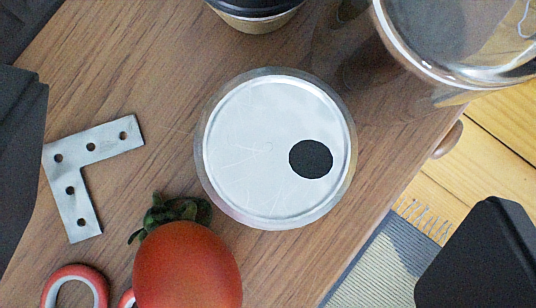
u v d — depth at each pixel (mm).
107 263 316
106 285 309
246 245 317
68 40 312
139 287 261
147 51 313
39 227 314
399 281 1143
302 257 318
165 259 259
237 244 317
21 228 92
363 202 318
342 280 1140
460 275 103
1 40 305
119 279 316
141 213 315
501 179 1147
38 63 312
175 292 251
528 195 1149
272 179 198
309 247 318
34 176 92
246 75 205
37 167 92
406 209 1141
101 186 315
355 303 1142
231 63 314
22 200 87
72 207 310
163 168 315
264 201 198
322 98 197
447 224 1147
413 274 1143
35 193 97
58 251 315
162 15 313
